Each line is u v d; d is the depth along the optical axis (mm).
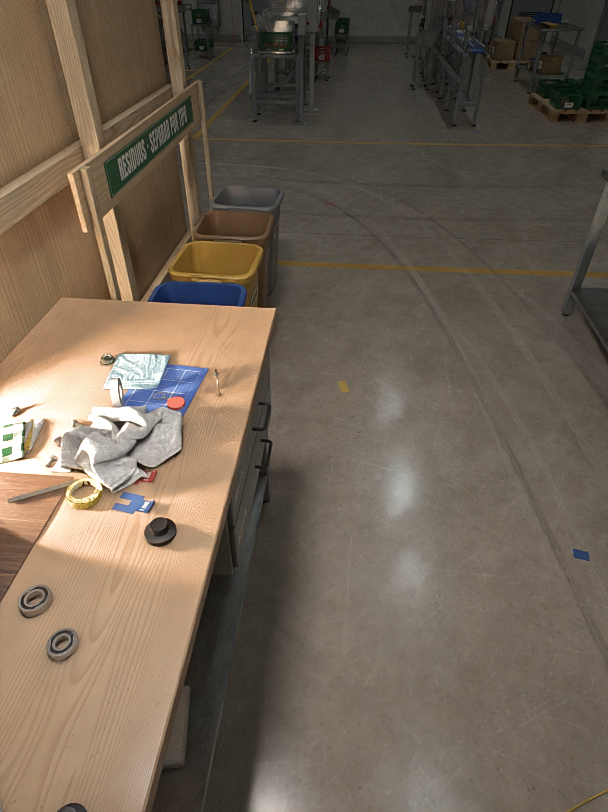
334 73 10746
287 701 1659
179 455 1233
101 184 2018
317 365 3035
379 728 1603
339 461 2448
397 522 2182
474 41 7495
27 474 1184
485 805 1465
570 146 6538
